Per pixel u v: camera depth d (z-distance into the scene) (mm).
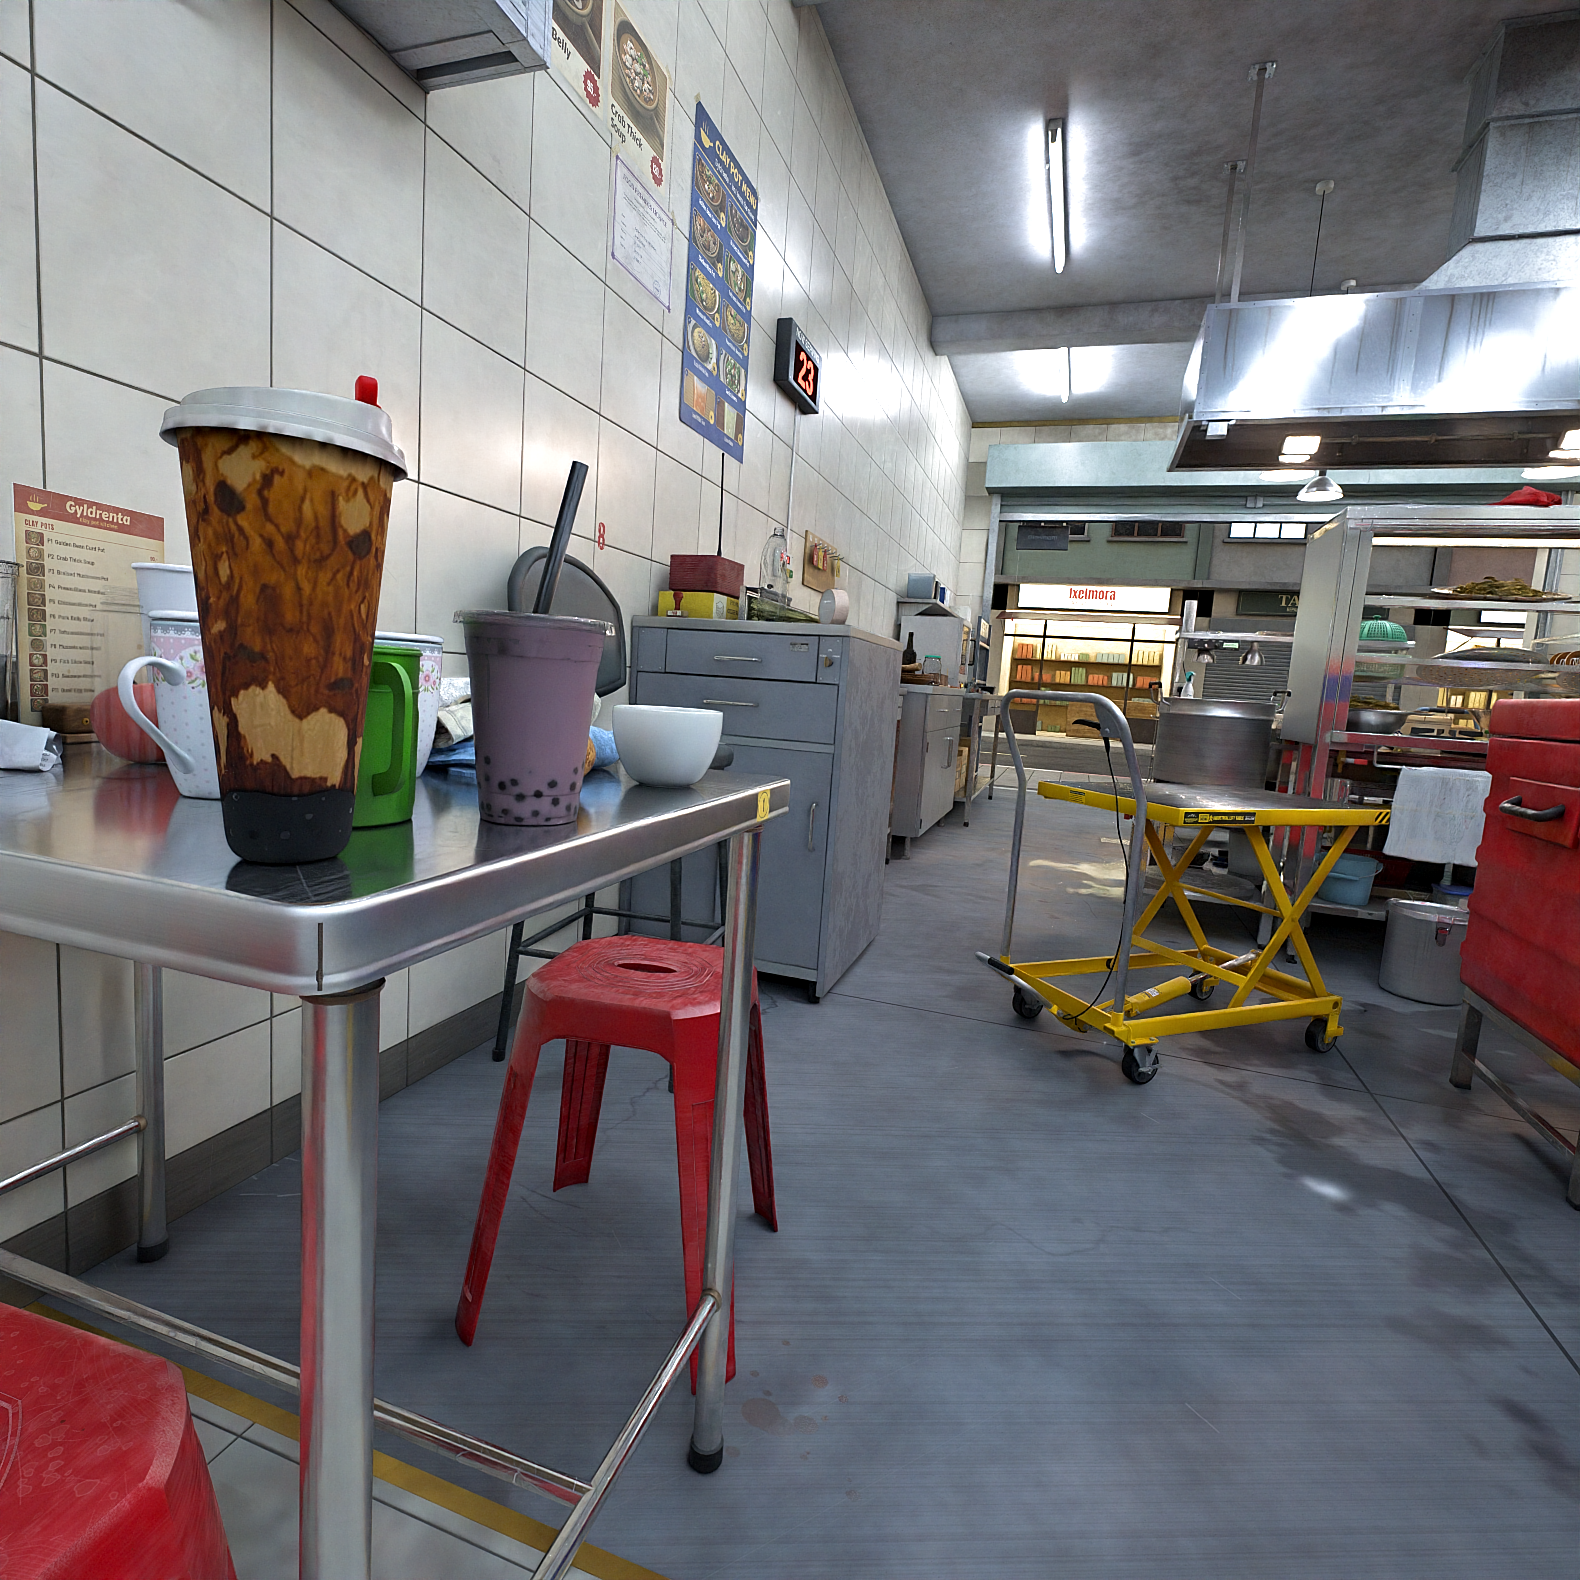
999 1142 1655
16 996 1044
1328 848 3587
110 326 1067
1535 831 1753
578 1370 1049
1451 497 6780
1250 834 2022
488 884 415
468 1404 991
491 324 1715
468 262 1638
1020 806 2210
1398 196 4100
